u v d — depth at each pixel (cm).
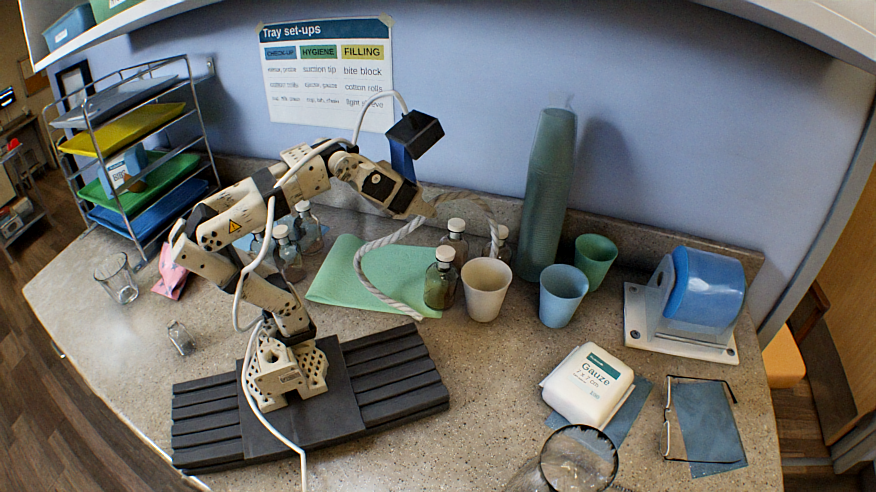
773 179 47.7
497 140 62.7
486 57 54.8
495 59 54.5
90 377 42.3
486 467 38.9
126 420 38.3
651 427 41.2
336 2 55.7
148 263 65.5
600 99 52.7
